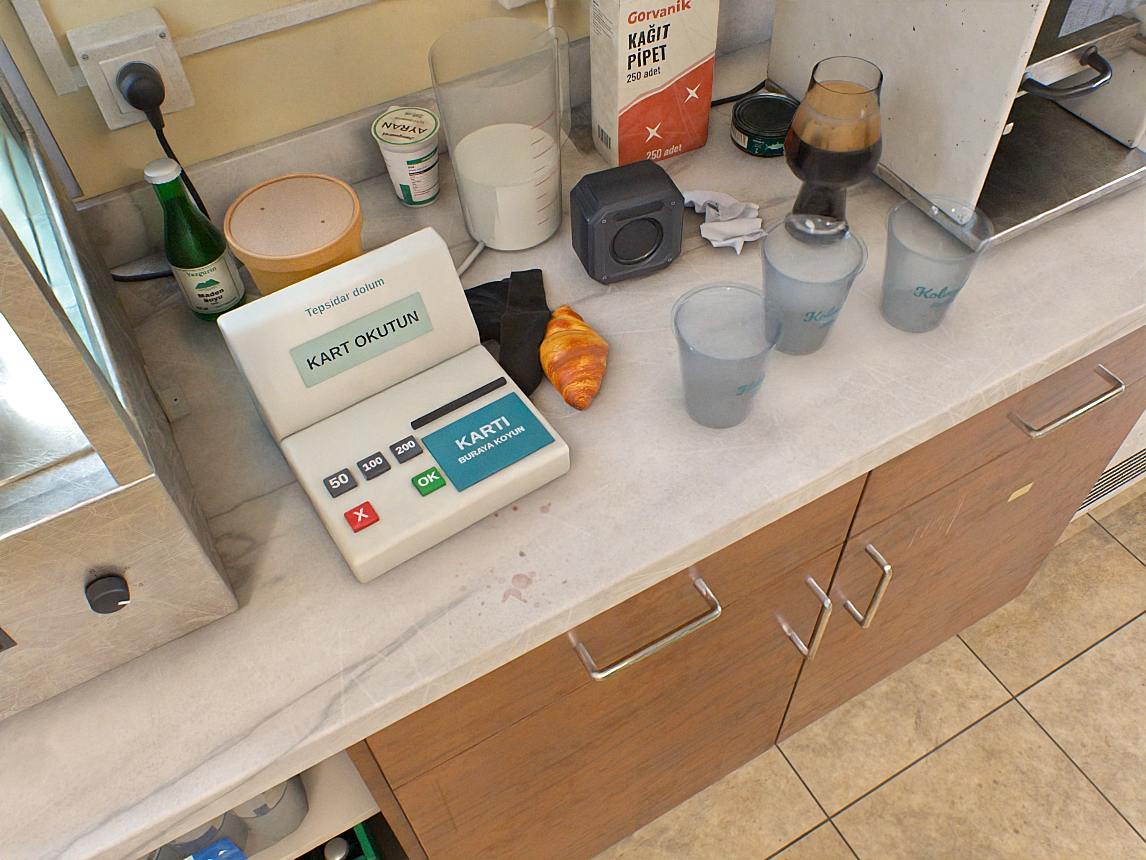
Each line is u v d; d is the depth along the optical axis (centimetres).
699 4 97.5
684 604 92.4
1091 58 95.5
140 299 98.2
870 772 156.7
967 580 140.1
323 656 72.5
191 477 83.6
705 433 85.0
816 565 103.6
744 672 116.4
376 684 70.9
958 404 86.5
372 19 99.0
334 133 103.7
